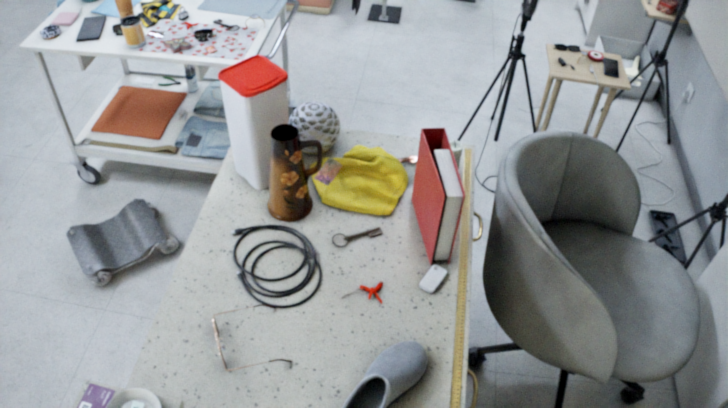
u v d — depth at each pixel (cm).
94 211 271.6
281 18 272.6
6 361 214.9
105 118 279.6
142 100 292.1
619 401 217.2
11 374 211.3
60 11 242.0
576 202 207.7
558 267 151.8
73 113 321.4
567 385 221.7
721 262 193.5
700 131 296.5
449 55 377.1
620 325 179.1
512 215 159.1
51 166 291.2
